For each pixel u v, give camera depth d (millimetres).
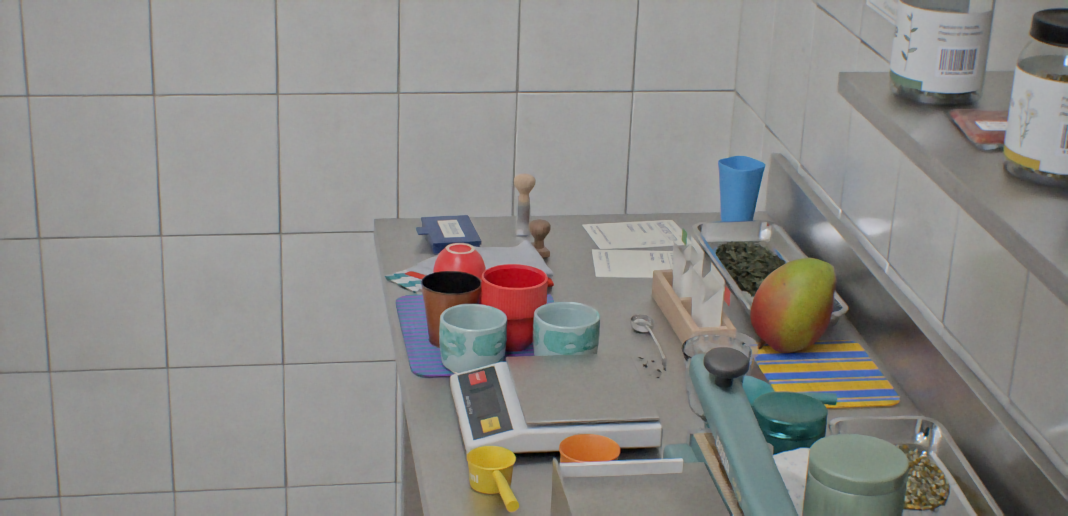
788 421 1942
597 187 3081
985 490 1926
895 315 2242
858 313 2382
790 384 2219
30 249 2965
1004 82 1814
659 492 1779
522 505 1916
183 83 2894
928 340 2132
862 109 1758
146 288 3025
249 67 2901
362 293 3091
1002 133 1613
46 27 2823
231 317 3070
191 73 2889
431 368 2222
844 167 2487
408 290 2459
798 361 2284
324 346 3120
